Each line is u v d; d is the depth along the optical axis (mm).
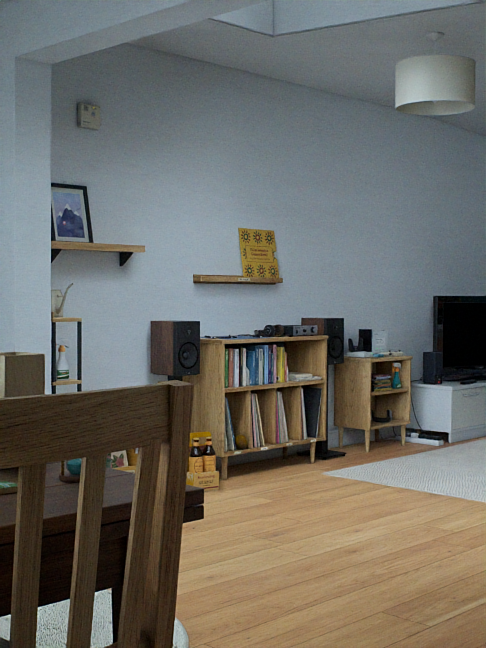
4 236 4340
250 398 5417
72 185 4896
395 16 4255
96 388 5063
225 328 5737
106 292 5094
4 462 1047
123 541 1415
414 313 7153
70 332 4935
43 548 1245
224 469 5322
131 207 5200
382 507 4648
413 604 3179
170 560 1269
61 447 1096
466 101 4435
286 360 5686
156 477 1229
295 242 6170
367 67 5469
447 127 7413
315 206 6303
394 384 6558
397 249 6976
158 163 5328
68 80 4882
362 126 6642
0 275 4370
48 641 2800
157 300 5350
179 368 5115
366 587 3366
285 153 6079
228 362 5343
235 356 5352
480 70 5376
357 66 5456
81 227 4906
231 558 3733
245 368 5418
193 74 5498
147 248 5288
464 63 4421
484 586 3377
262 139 5924
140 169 5237
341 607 3148
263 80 5917
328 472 5514
